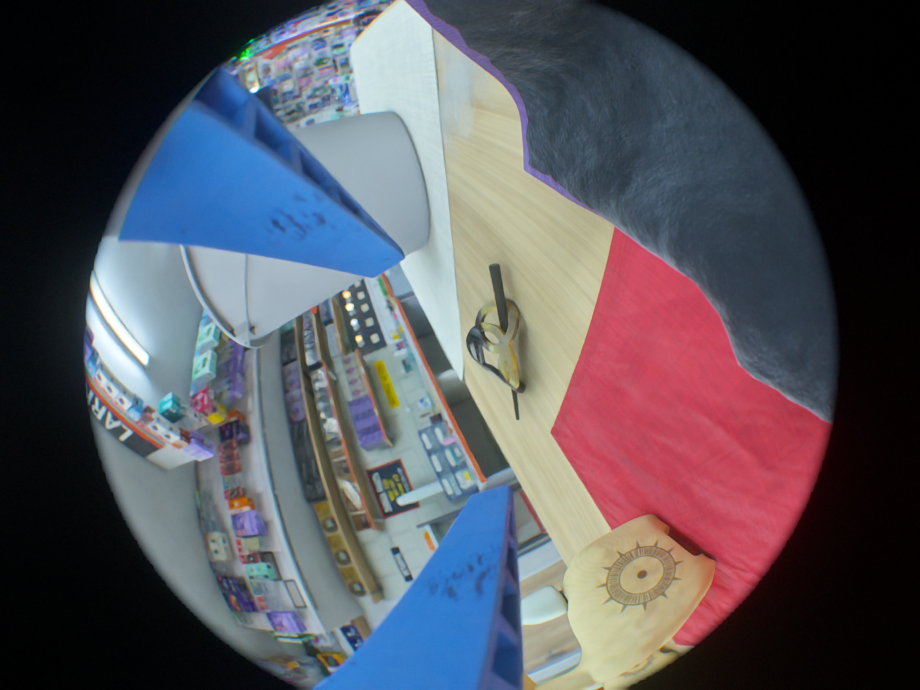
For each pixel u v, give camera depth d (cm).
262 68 177.1
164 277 117.0
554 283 15.8
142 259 87.7
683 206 5.1
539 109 8.9
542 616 9.8
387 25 14.5
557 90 7.3
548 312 17.7
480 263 24.8
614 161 7.1
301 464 195.9
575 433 19.6
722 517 7.1
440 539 167.6
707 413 8.0
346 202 6.4
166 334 115.0
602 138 7.3
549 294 16.7
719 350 6.9
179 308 135.3
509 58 5.8
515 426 34.1
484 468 209.5
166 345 113.3
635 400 12.4
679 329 8.5
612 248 10.3
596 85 5.9
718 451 7.6
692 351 8.2
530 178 13.2
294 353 254.9
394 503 197.3
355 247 7.3
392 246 8.4
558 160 10.2
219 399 144.2
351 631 122.9
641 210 6.5
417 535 183.4
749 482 5.8
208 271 20.7
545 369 21.1
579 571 10.9
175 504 98.2
